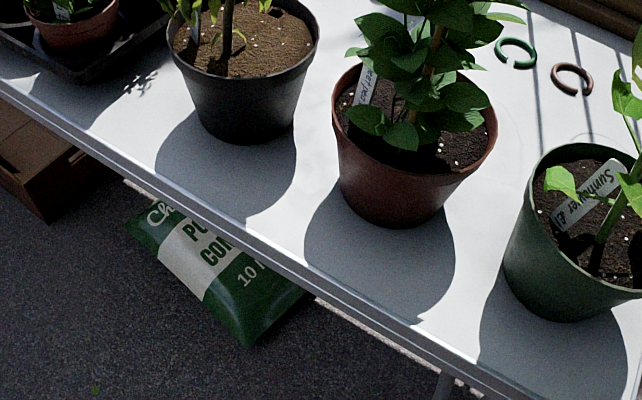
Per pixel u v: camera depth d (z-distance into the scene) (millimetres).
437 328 404
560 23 666
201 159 480
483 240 456
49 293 1110
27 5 449
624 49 648
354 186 421
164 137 492
